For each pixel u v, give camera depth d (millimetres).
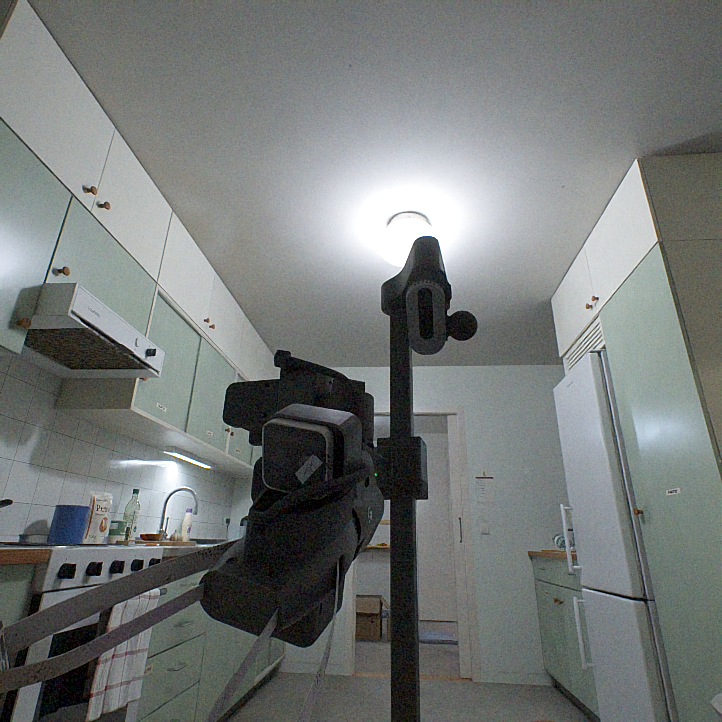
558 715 2766
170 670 1805
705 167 1926
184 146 1982
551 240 2533
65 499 2054
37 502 1898
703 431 1559
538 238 2519
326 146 1965
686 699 1679
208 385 2779
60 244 1577
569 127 1852
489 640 3495
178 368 2438
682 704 1704
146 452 2703
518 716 2732
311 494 233
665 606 1802
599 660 2226
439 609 6072
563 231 2459
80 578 1289
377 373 4376
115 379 2024
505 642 3482
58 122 1577
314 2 1444
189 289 2529
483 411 4151
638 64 1608
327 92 1730
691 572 1636
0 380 1731
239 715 2646
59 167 1578
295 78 1681
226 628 2407
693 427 1612
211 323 2815
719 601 1494
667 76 1646
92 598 214
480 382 4255
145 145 1982
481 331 3625
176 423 2409
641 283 1946
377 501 356
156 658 1729
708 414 1560
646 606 1899
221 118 1847
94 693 1234
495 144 1937
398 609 699
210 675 2204
